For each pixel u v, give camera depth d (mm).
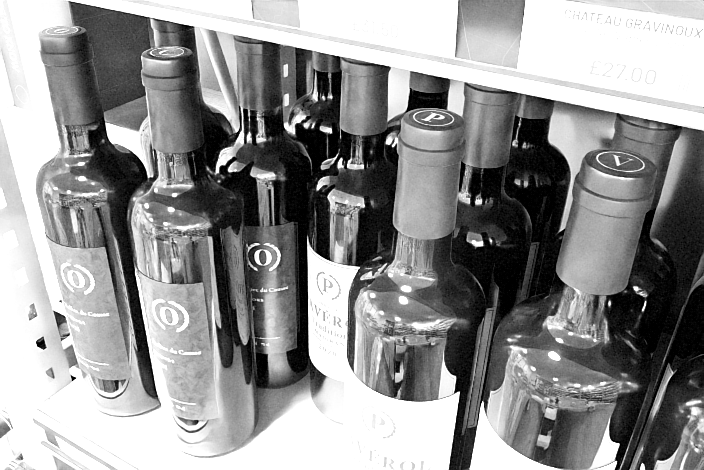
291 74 730
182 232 402
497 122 377
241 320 461
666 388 305
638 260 360
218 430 493
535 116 457
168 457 508
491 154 386
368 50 233
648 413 407
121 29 745
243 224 436
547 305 312
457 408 364
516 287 424
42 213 451
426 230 320
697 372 293
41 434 568
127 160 456
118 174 445
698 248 616
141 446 516
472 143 386
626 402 296
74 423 534
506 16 210
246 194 469
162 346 453
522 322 317
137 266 431
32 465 611
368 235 441
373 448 377
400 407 352
